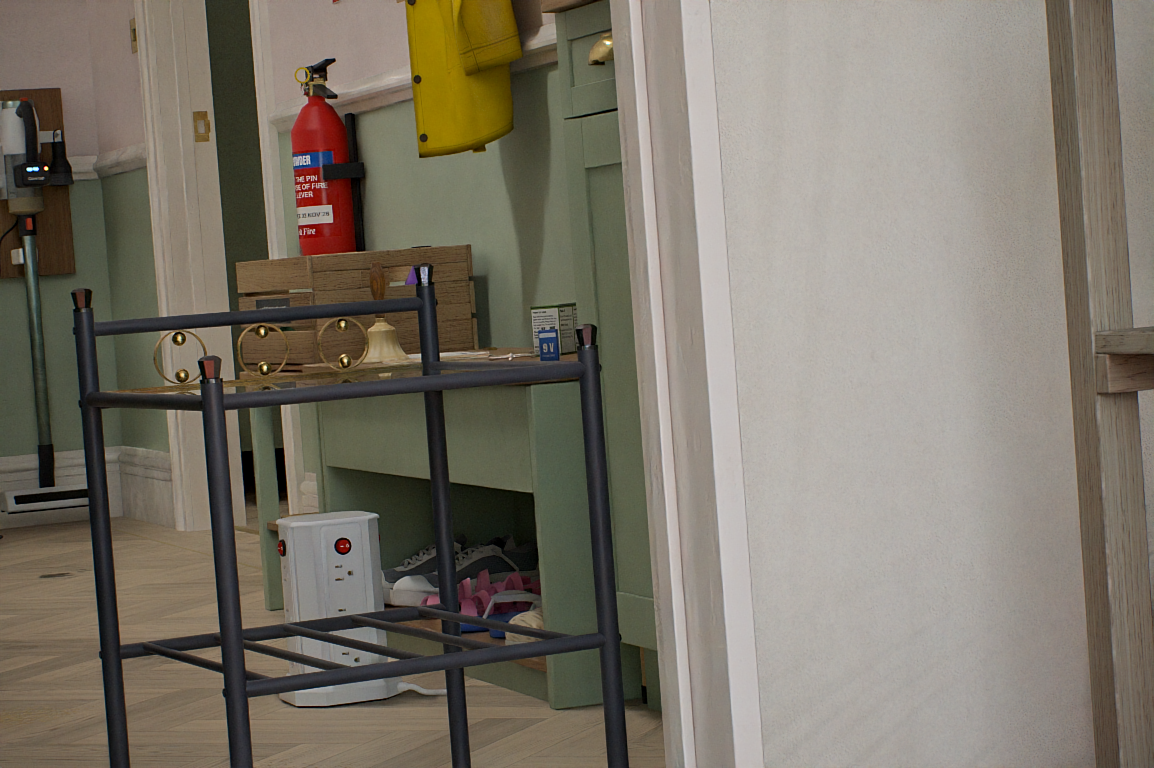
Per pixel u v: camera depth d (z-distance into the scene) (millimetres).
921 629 2755
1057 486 2810
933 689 2761
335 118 5526
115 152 7470
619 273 3580
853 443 2725
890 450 2740
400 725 3765
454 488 4775
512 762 3421
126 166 7350
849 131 2719
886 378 2737
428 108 4683
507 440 3879
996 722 2788
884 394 2737
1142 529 2526
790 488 2700
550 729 3643
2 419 7601
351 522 3992
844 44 2716
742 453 2681
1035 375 2799
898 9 2737
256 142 7720
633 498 3600
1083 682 2824
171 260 7031
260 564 6087
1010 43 2784
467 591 4420
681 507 2750
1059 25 2512
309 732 3763
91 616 5329
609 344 3630
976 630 2778
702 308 2665
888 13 2733
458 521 4779
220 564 2756
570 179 3692
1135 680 2526
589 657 3814
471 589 4514
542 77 4623
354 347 4842
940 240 2757
